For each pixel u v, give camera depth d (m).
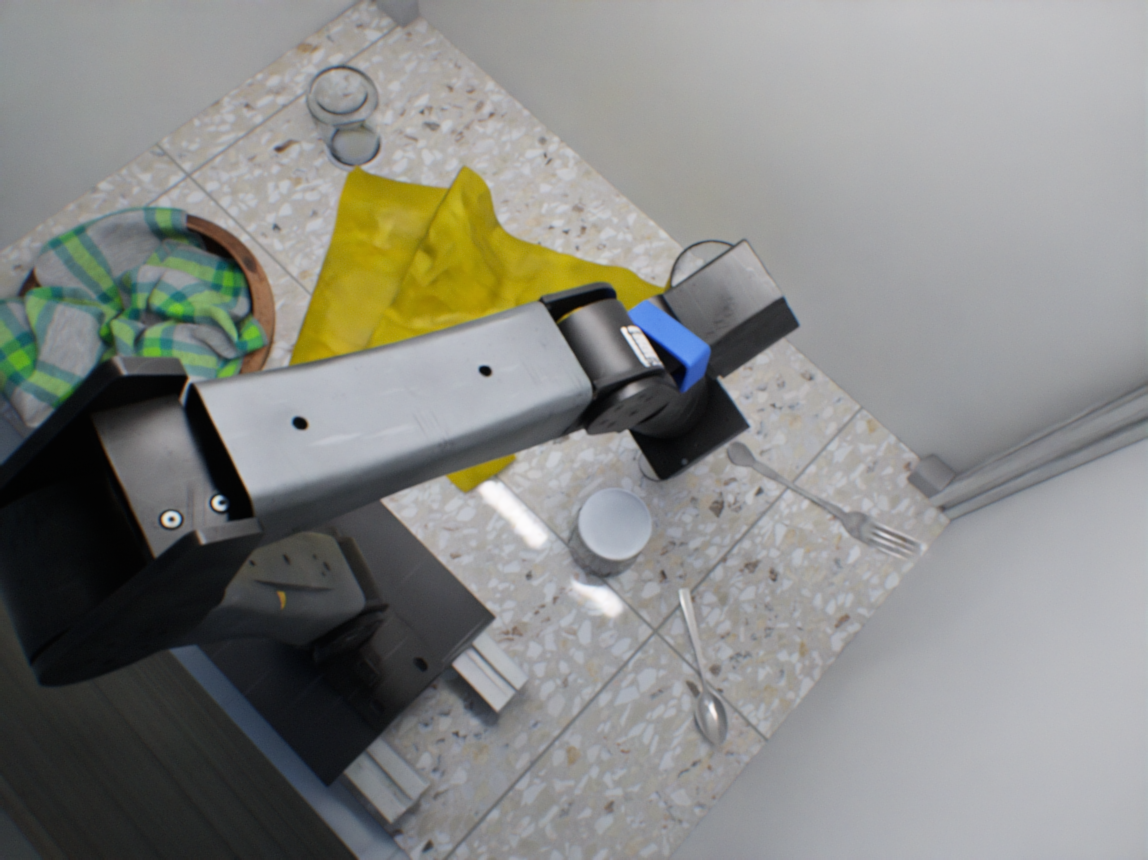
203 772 1.420
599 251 0.889
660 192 0.856
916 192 0.618
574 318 0.425
